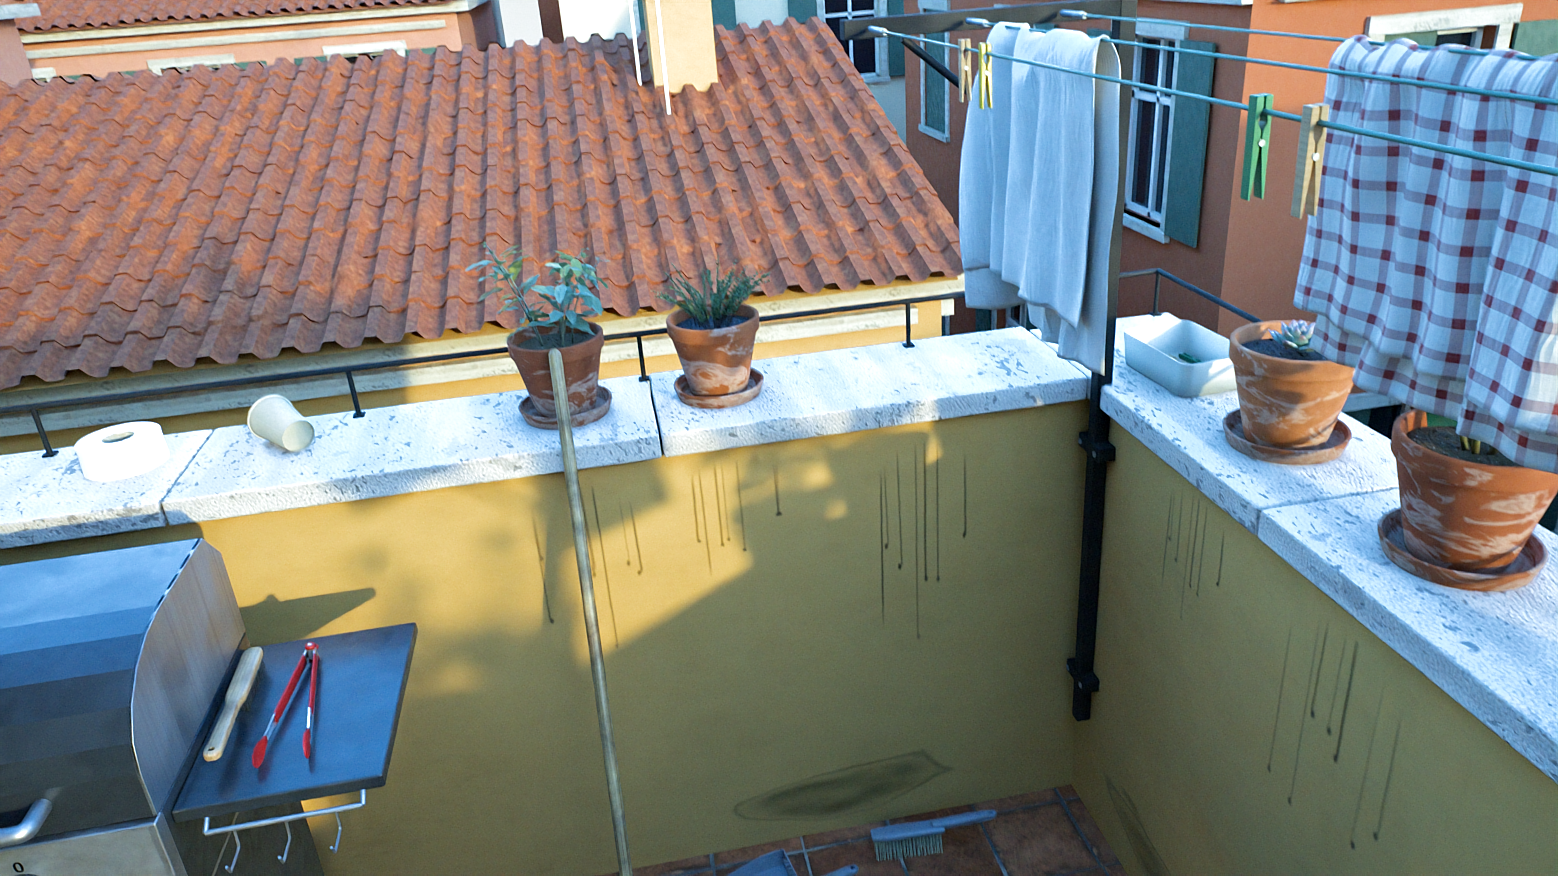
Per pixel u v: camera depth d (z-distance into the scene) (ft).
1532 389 2.960
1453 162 3.181
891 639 7.500
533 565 6.751
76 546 6.157
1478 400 3.156
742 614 7.187
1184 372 6.369
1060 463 7.185
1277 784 5.523
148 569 5.131
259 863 5.565
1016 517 7.291
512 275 6.404
